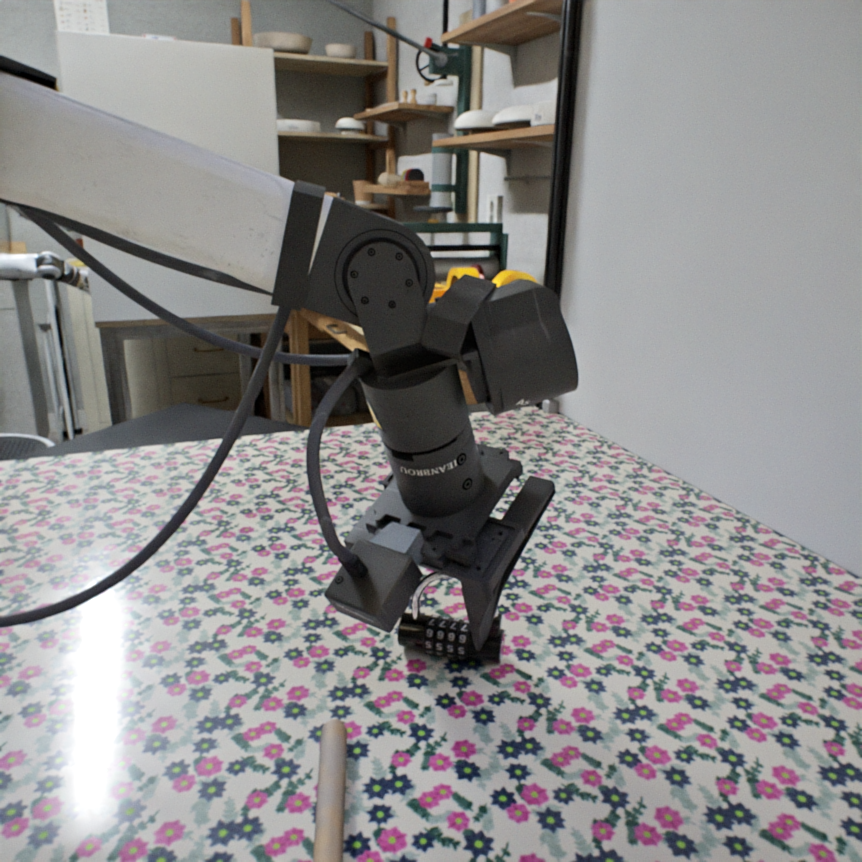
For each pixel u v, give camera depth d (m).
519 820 0.384
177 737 0.437
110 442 1.671
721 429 0.774
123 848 0.364
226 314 2.293
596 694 0.481
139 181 0.349
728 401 0.760
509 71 2.427
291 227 0.354
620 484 0.826
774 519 0.718
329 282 0.366
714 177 0.746
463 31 2.170
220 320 2.298
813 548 0.678
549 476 0.845
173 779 0.406
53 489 0.784
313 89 3.622
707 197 0.758
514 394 0.406
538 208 2.346
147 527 0.702
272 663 0.506
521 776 0.413
